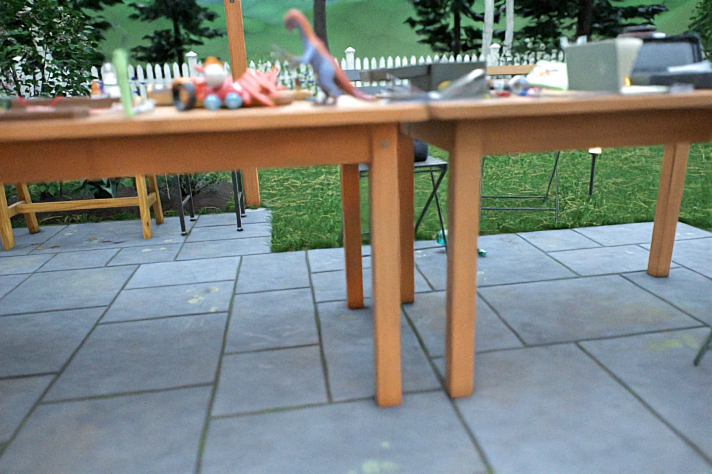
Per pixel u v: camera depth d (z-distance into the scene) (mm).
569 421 1214
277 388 1383
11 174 997
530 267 2170
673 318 1688
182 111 1082
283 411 1288
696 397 1285
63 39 3450
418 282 2053
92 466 1123
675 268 2115
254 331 1701
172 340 1661
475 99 1127
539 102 1064
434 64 1320
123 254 2516
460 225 1172
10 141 980
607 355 1486
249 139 1049
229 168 1060
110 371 1492
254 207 3307
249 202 3292
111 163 1020
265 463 1114
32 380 1462
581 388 1337
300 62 1037
